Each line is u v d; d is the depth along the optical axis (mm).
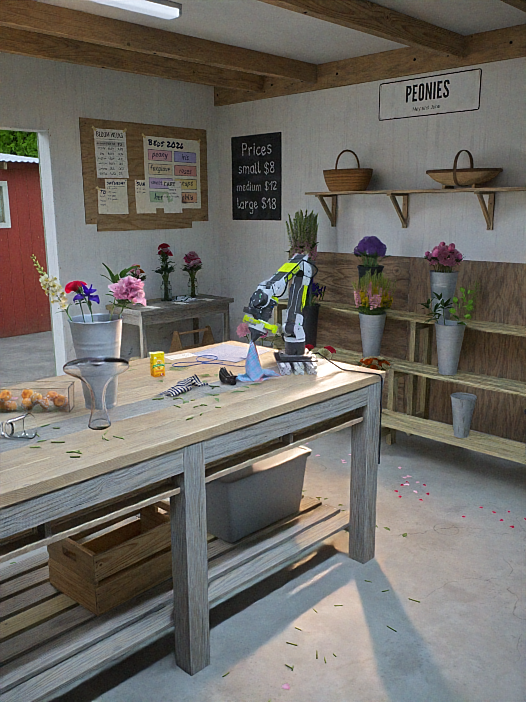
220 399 2504
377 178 4982
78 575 2402
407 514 3513
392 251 4993
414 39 3906
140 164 5553
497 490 3799
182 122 5812
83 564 2364
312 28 4101
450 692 2232
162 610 2396
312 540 2888
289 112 5477
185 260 5794
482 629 2561
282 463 2965
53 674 2072
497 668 2345
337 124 5159
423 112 4626
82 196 5228
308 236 5258
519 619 2621
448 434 4002
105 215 5387
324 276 5489
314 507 3231
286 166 5595
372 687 2257
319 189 5387
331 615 2654
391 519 3459
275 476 2976
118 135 5362
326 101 5197
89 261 5360
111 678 2309
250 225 6011
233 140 5979
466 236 4554
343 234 5290
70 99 5034
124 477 1976
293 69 4972
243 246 6119
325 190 5346
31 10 3507
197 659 2322
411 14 3812
